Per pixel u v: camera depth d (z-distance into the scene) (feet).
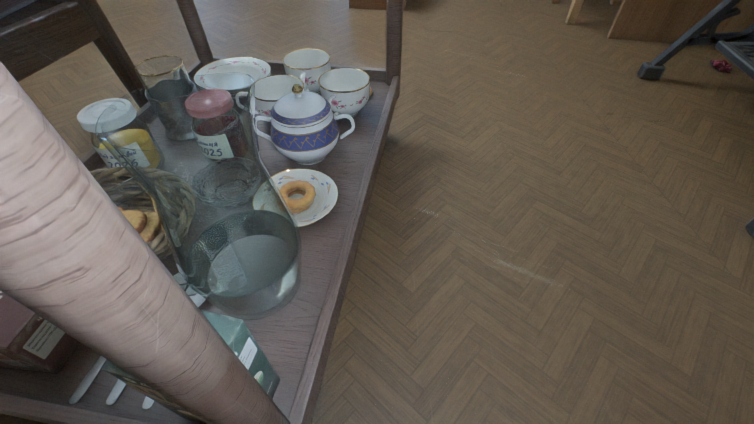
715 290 1.761
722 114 2.868
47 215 0.236
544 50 3.722
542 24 4.233
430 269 1.848
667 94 3.089
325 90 1.912
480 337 1.597
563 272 1.834
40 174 0.226
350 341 1.585
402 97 3.059
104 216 0.280
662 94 3.089
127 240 0.305
